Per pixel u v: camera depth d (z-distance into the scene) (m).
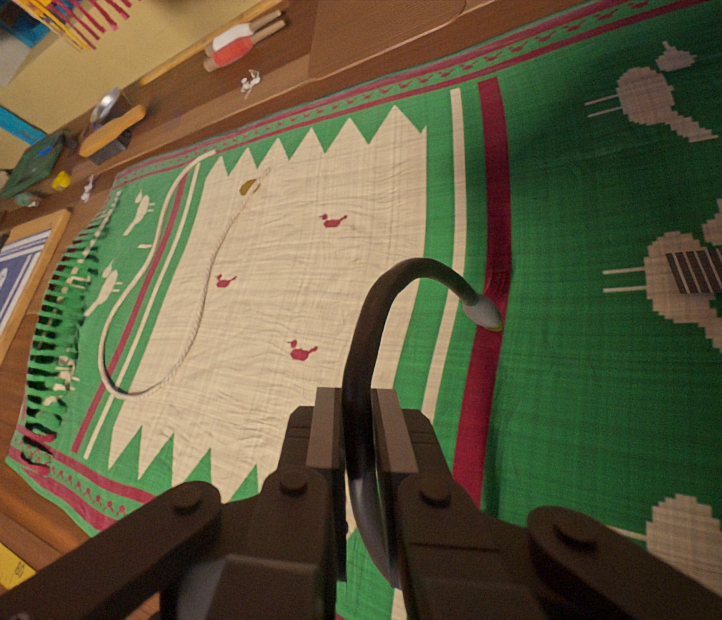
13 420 0.529
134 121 0.718
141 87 0.903
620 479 0.182
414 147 0.349
